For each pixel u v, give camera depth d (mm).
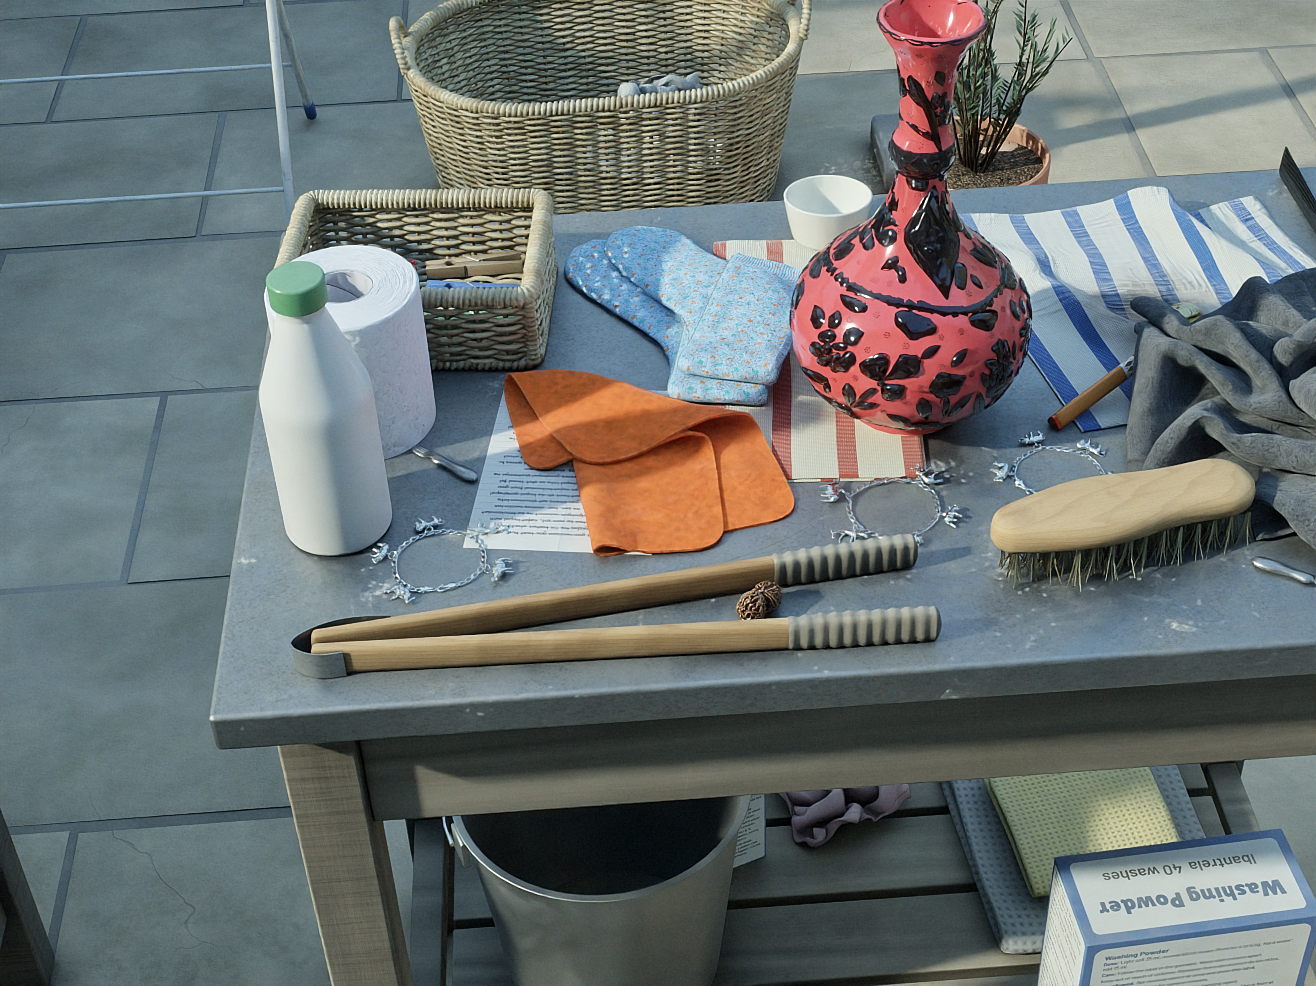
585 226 1636
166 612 2511
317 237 1579
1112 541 1269
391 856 2199
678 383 1439
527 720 1245
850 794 1955
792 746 1334
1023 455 1394
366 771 1324
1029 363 1474
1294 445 1315
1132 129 3333
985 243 1365
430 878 1941
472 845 1642
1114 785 1928
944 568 1308
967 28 1258
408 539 1348
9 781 2304
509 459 1409
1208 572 1297
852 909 1873
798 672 1240
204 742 2339
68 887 2184
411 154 3346
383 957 1433
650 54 3296
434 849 1968
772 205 1651
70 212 3240
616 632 1240
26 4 3818
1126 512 1271
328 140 3390
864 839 1936
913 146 1288
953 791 1957
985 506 1354
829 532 1339
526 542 1341
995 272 1347
